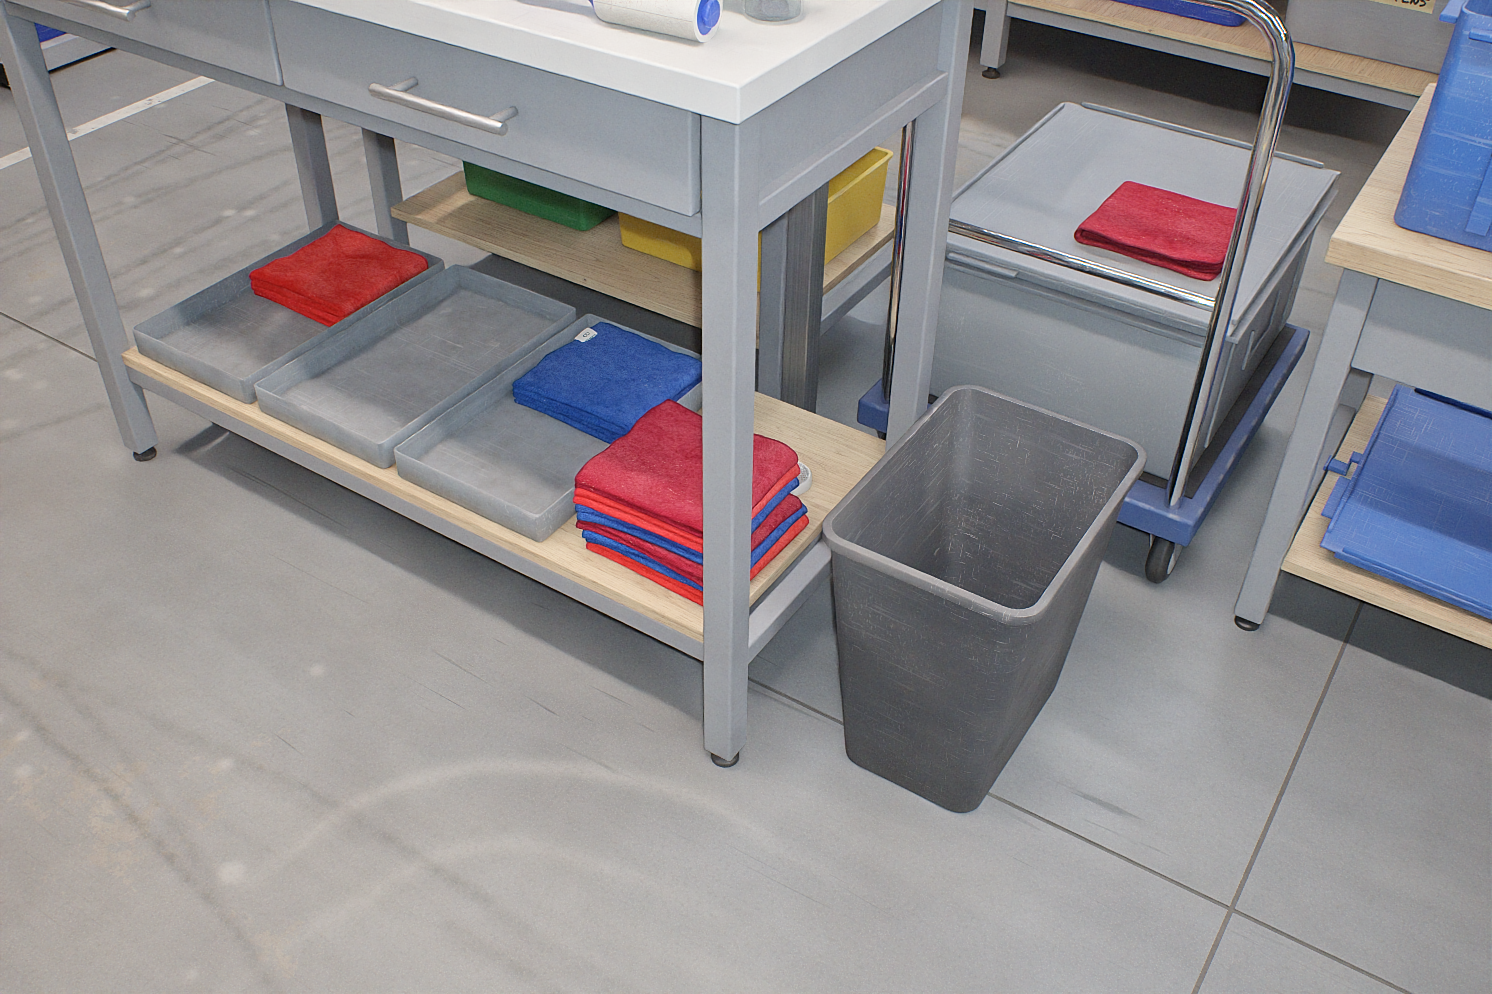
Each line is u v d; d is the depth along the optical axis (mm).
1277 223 1972
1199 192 2044
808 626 1912
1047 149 2150
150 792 1662
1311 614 1947
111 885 1556
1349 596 1978
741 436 1396
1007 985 1481
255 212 2843
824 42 1211
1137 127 2225
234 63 1492
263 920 1526
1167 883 1587
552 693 1805
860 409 2063
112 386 2084
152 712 1764
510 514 1733
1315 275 2715
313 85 1439
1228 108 3362
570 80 1239
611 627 1903
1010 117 3286
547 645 1874
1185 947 1520
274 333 2103
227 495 2114
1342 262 1540
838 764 1720
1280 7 3307
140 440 2148
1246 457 2237
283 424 1923
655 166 1237
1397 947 1522
